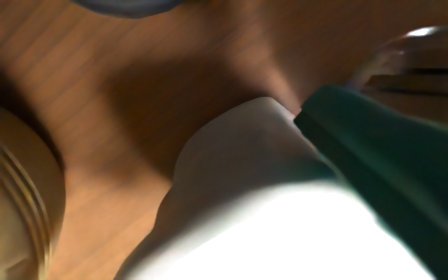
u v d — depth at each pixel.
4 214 0.057
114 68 0.096
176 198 0.057
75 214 0.118
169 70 0.096
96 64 0.095
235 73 0.097
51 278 0.131
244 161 0.055
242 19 0.091
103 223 0.120
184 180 0.064
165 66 0.096
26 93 0.099
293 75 0.098
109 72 0.096
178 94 0.099
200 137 0.092
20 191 0.065
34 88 0.098
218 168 0.057
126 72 0.096
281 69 0.097
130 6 0.075
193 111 0.102
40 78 0.097
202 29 0.092
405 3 0.089
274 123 0.088
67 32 0.091
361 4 0.089
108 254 0.126
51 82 0.097
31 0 0.088
